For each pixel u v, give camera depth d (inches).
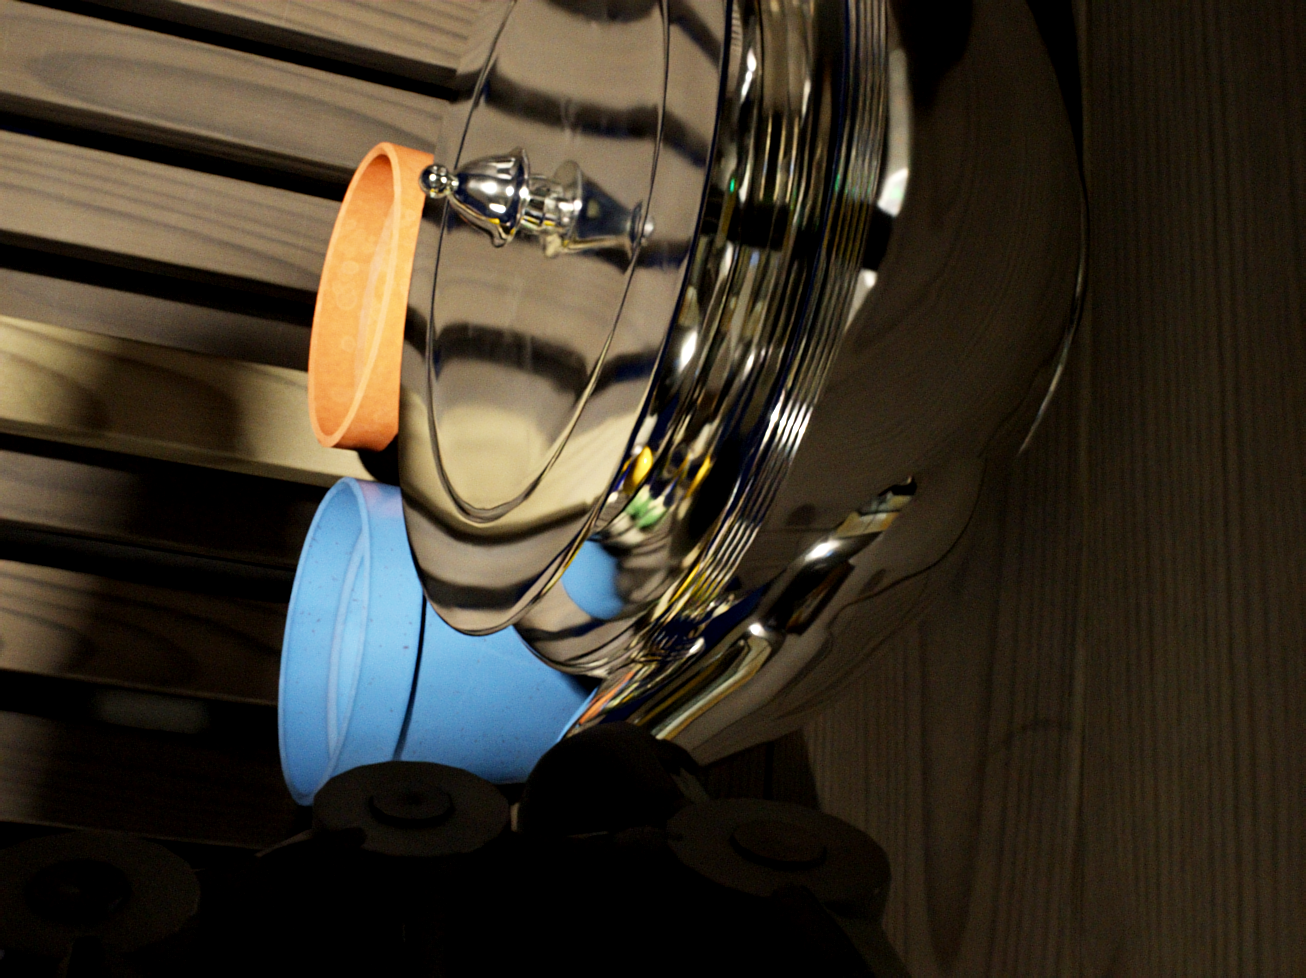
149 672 29.18
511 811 26.42
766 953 4.85
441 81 34.01
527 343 15.22
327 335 26.73
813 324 12.41
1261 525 12.88
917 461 13.36
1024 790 15.03
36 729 28.26
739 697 13.97
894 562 13.60
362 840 5.13
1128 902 13.53
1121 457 14.57
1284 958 11.88
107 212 30.25
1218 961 12.48
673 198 12.62
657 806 5.75
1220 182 13.91
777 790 19.05
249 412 27.61
